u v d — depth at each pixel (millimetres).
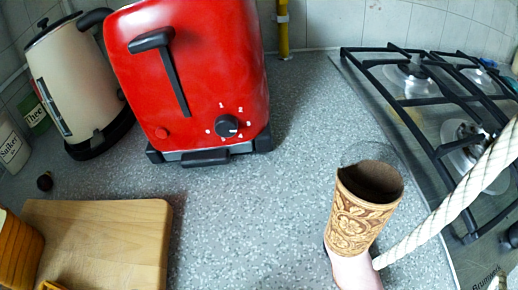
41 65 172
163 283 146
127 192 229
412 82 321
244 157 254
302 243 174
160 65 159
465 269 110
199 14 136
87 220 182
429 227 54
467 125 220
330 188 211
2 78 264
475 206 150
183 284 152
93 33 348
